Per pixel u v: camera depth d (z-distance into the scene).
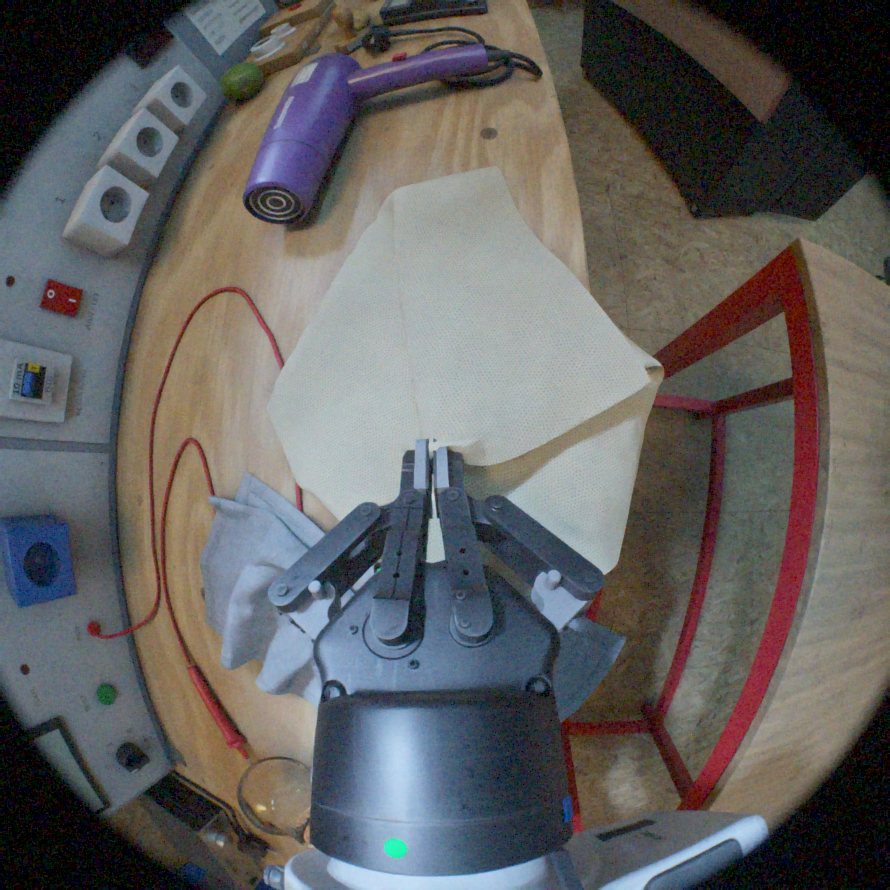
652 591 0.965
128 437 0.276
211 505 0.230
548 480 0.200
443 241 0.206
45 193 0.121
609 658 0.191
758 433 0.915
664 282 0.999
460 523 0.138
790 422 0.885
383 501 0.208
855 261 0.776
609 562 0.194
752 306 0.272
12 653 0.108
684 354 0.458
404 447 0.217
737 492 0.924
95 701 0.186
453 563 0.118
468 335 0.200
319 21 0.266
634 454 0.197
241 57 0.269
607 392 0.181
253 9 0.218
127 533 0.272
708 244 0.965
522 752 0.060
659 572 0.965
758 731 0.159
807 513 0.190
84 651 0.196
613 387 0.180
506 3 0.230
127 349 0.281
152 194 0.253
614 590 0.990
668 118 0.749
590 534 0.193
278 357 0.236
